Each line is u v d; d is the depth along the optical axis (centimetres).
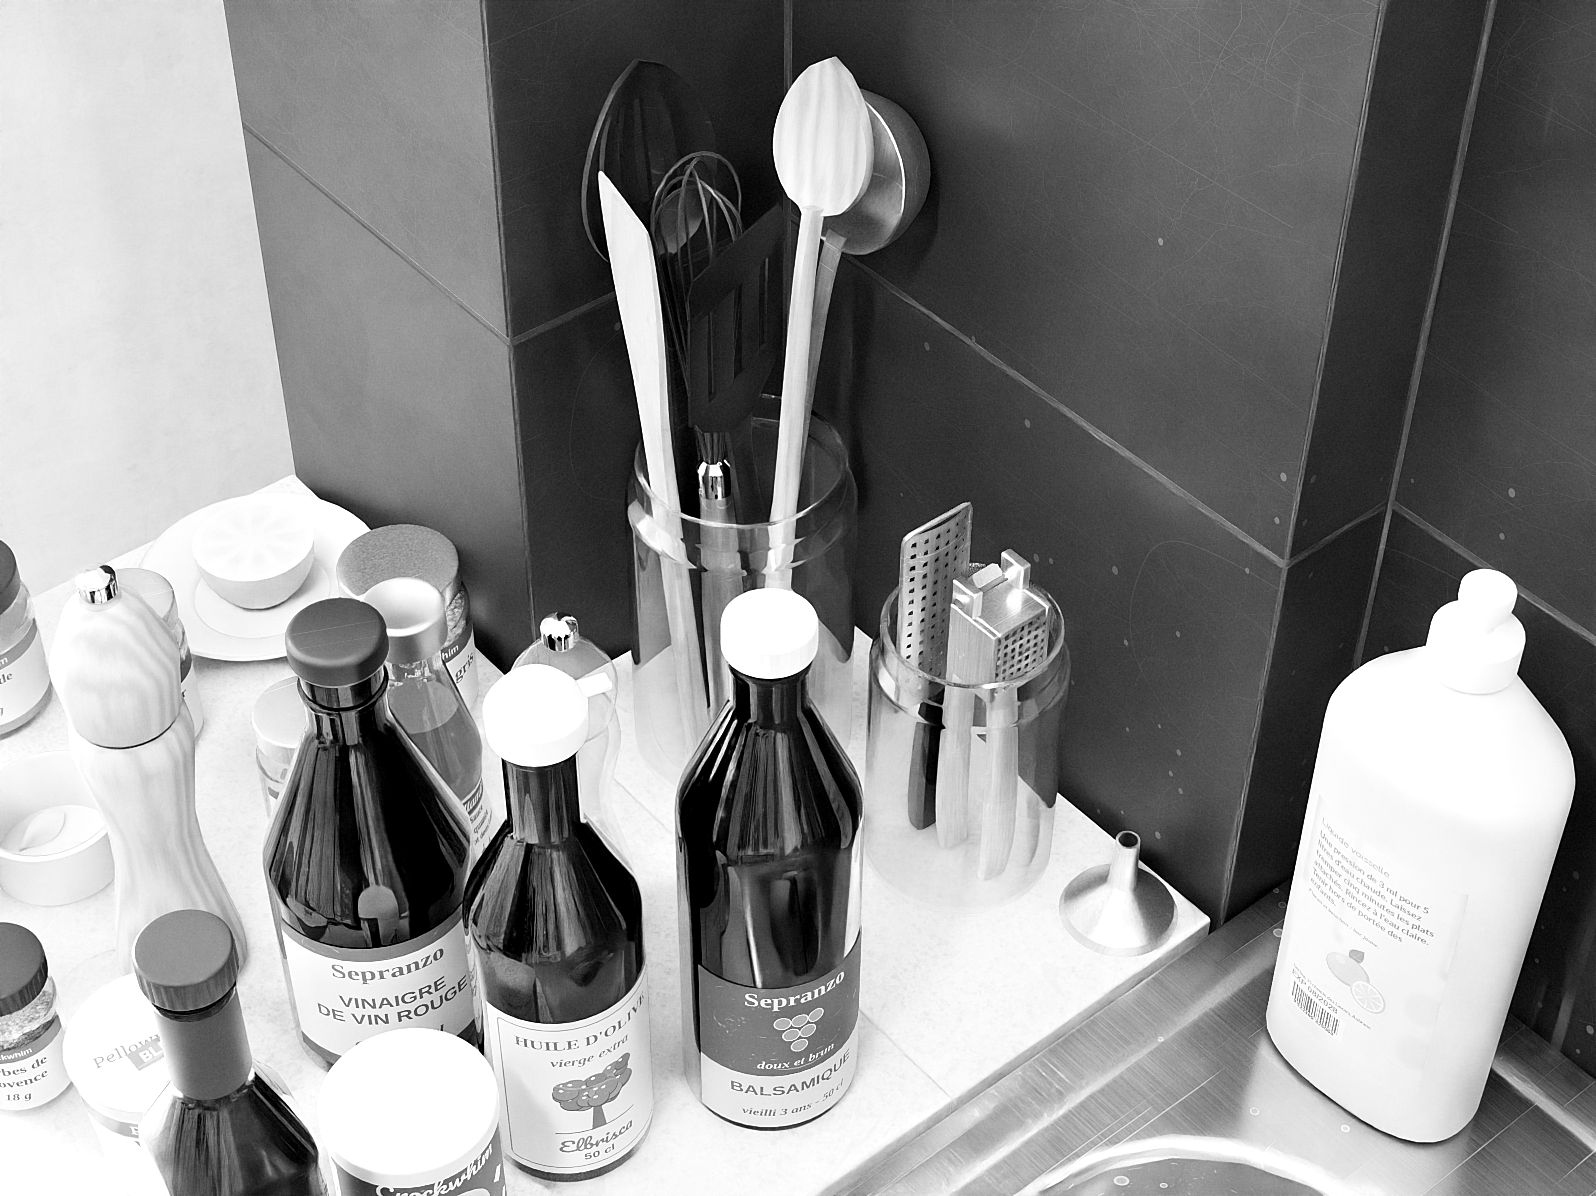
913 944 114.4
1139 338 102.7
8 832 118.0
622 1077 101.9
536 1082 100.6
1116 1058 110.1
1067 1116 108.2
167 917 83.0
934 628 111.7
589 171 103.7
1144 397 104.1
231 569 125.7
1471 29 89.6
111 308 156.9
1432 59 89.0
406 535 120.7
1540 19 88.1
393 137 111.8
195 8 149.3
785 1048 103.2
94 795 104.1
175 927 82.7
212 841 118.5
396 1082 96.5
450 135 107.5
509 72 103.4
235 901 115.9
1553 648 100.8
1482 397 98.0
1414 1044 103.1
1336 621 107.3
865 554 126.3
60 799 119.0
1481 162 93.0
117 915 109.9
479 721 124.1
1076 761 119.6
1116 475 107.8
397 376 122.4
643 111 105.7
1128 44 95.8
